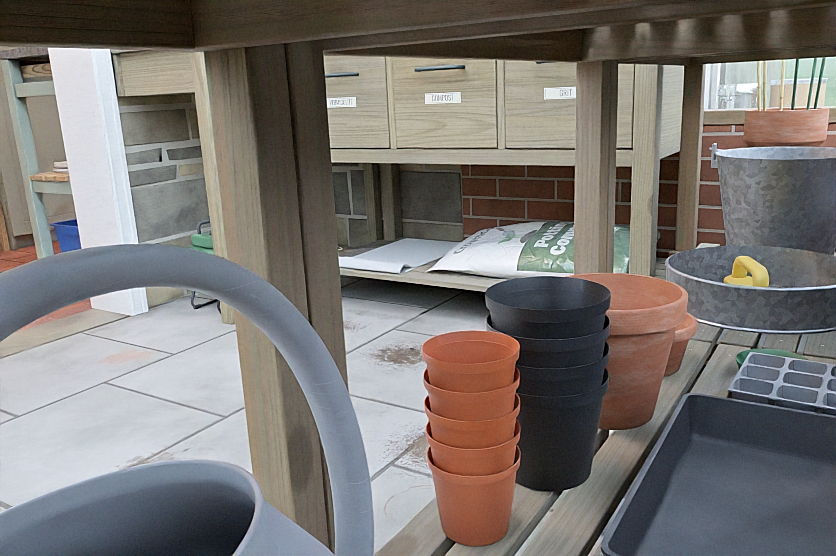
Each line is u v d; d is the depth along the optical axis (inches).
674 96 77.60
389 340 80.63
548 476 29.33
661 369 34.09
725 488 29.15
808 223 56.89
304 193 21.69
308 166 21.72
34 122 143.82
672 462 30.24
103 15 16.70
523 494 29.55
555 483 29.44
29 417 64.78
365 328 85.09
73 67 88.38
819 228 57.14
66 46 16.30
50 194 148.10
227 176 20.71
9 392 70.79
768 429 31.67
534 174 98.68
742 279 53.82
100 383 72.21
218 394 67.92
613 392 33.70
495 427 24.71
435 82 78.41
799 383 35.34
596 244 46.67
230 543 16.25
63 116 91.91
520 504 28.85
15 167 141.50
